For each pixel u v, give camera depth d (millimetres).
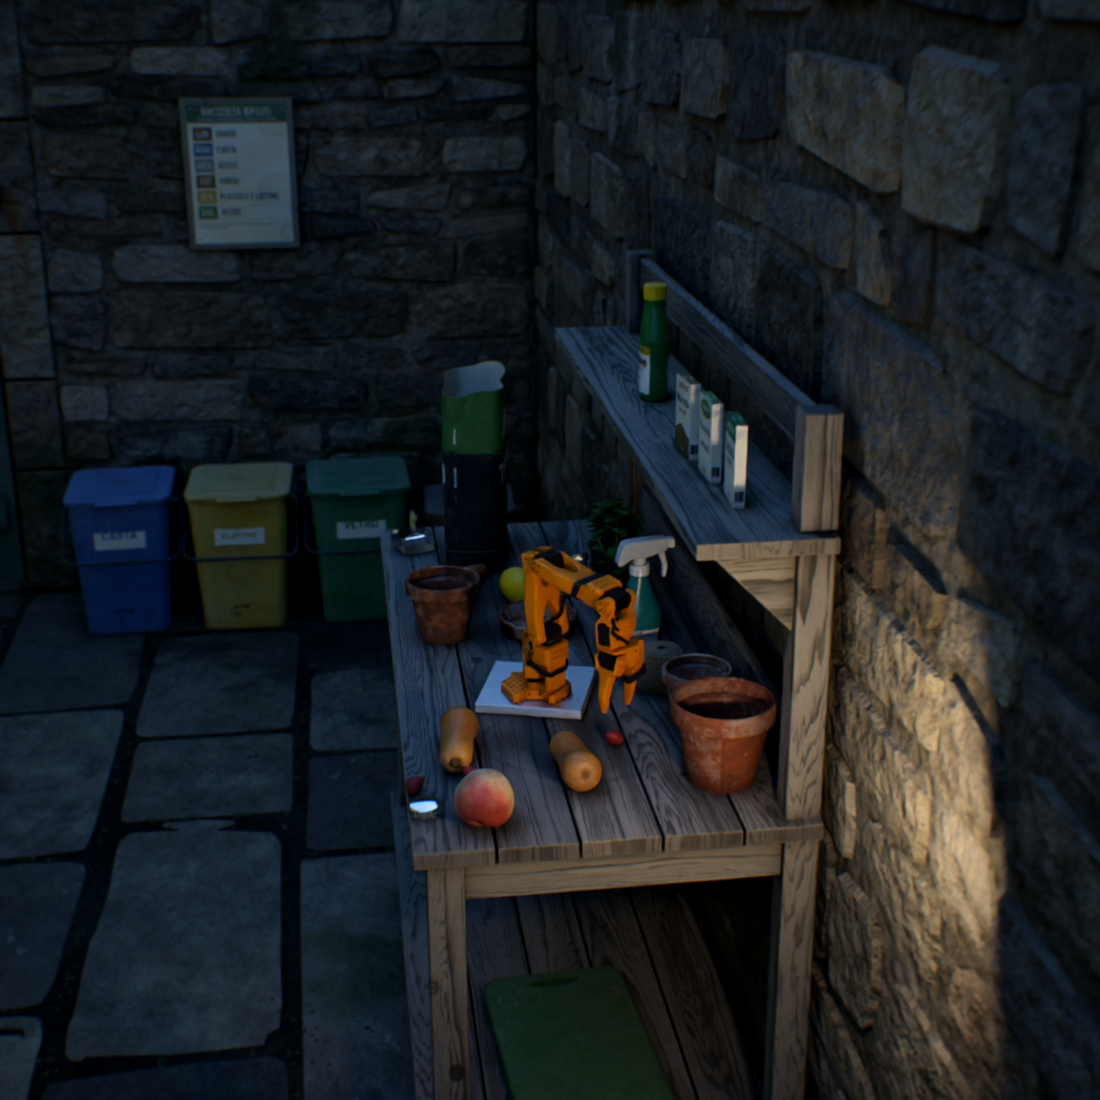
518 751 2382
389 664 4773
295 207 5024
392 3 4887
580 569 2394
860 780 2084
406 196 5078
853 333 2018
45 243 4976
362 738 4310
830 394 2124
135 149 4922
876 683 2004
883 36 1883
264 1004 3200
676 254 3048
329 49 4907
